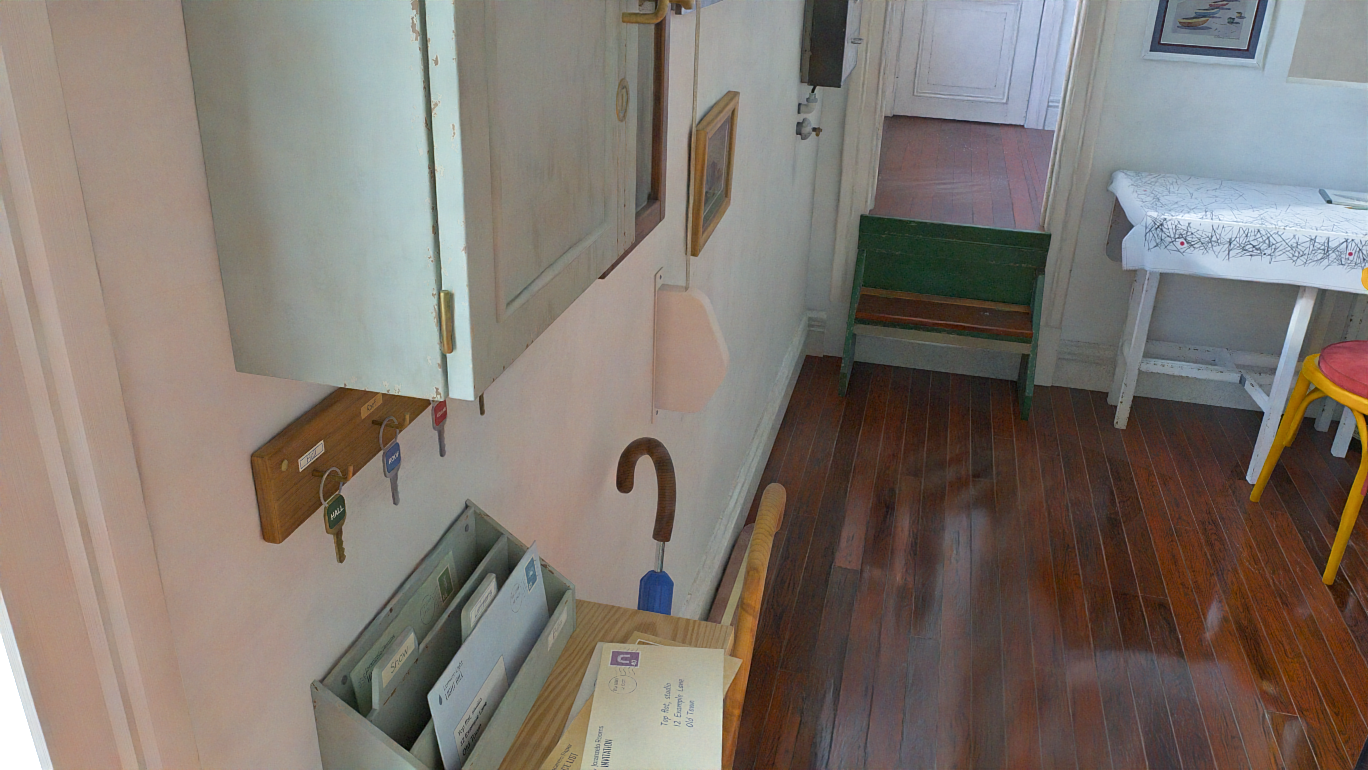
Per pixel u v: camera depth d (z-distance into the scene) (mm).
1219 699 2228
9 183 431
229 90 555
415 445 880
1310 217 2877
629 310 1485
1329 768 2050
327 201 568
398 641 803
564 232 712
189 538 606
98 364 483
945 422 3399
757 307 2681
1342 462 3241
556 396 1221
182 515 598
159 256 553
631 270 1468
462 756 834
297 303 598
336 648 792
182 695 575
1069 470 3134
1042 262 3505
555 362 1203
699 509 2237
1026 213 3704
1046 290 3577
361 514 804
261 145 564
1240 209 2925
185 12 543
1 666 474
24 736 491
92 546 504
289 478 676
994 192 3966
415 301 580
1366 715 2193
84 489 493
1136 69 3258
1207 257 2835
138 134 526
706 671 973
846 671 2274
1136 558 2714
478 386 602
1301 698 2237
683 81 1620
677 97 1596
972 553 2711
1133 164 3370
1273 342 3487
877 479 3045
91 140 497
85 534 498
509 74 587
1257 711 2196
